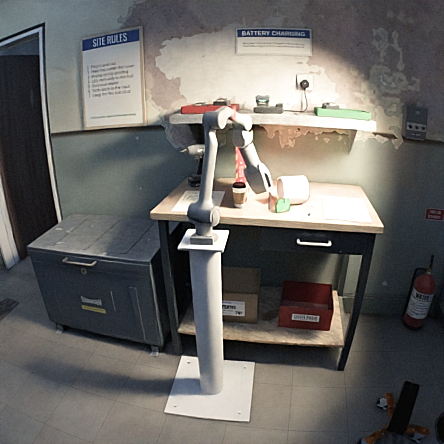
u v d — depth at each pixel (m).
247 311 1.847
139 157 2.082
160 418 1.480
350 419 1.408
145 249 1.764
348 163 1.839
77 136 2.107
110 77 1.893
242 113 1.639
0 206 2.656
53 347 1.906
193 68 1.800
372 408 1.447
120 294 1.783
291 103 1.776
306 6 1.531
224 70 1.773
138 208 2.227
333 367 1.761
